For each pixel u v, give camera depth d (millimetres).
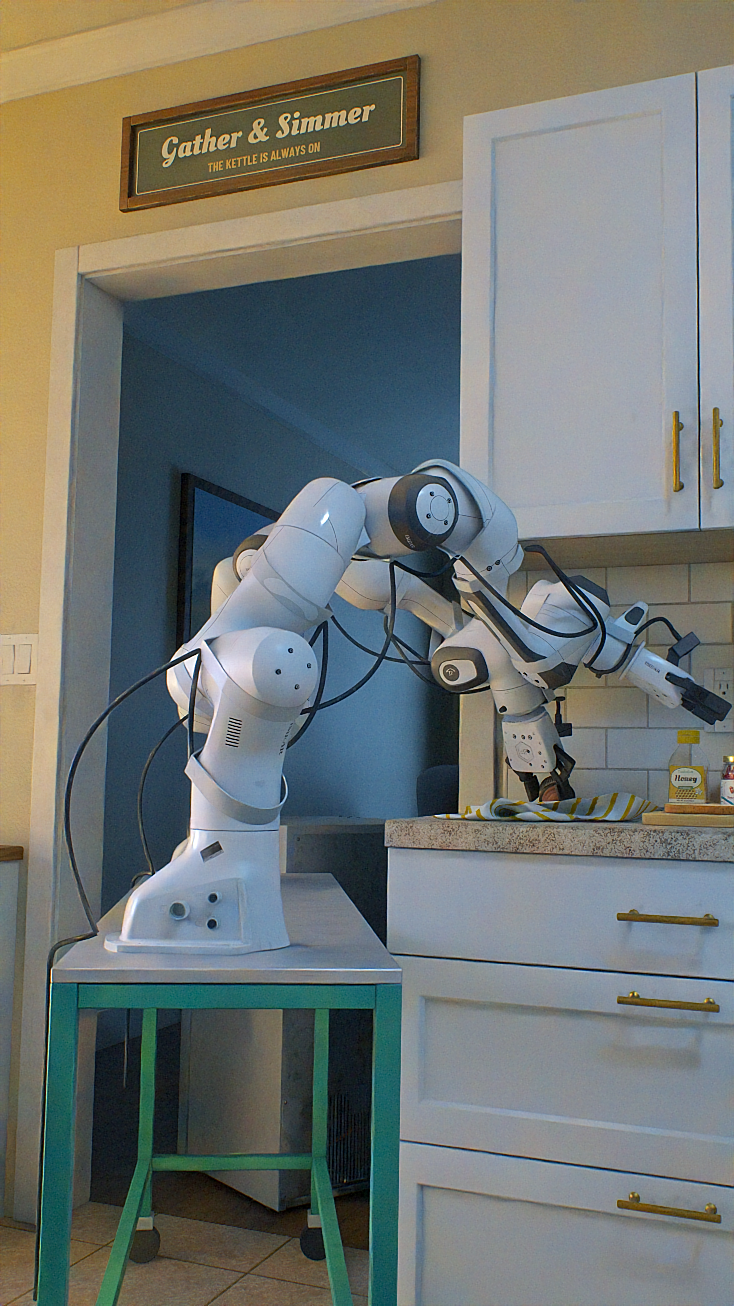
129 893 2105
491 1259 1673
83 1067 2801
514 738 2202
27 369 2901
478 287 2134
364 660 6625
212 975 1339
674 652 1999
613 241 2058
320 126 2651
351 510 1618
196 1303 2285
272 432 5663
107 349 2944
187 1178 2977
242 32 2738
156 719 4708
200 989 1337
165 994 1334
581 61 2447
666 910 1621
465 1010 1719
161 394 4786
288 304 4505
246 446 5426
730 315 1965
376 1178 1334
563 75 2459
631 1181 1606
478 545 1775
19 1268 2428
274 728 1489
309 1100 2788
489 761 2368
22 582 2849
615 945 1642
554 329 2083
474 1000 1708
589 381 2051
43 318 2897
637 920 1598
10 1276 2389
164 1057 4208
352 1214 2757
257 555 1599
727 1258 1560
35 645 2813
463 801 2380
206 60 2790
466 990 1713
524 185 2128
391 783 6955
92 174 2882
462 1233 1691
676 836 1616
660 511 1978
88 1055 2820
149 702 4665
